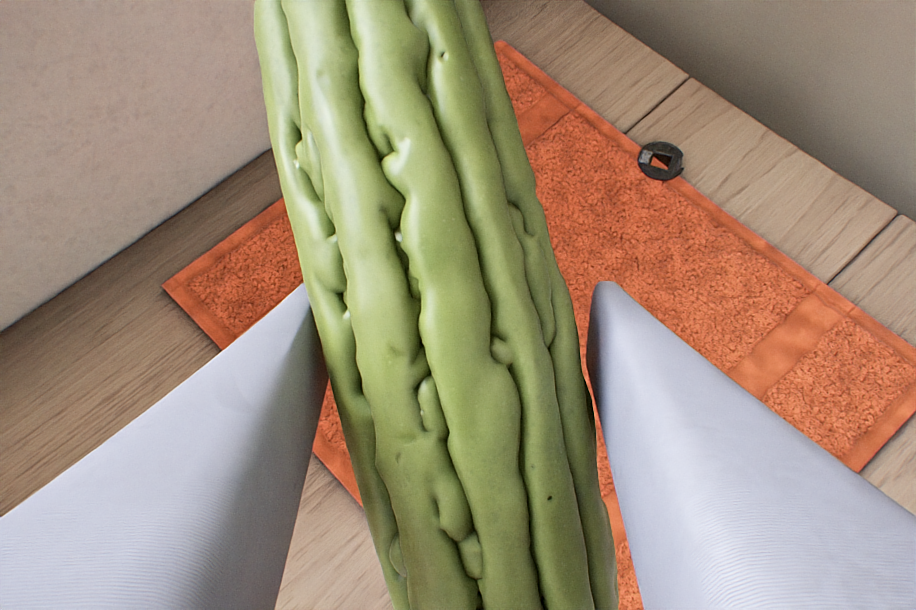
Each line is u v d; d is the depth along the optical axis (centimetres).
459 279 9.5
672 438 8.3
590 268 39.3
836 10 42.0
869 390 36.3
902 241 40.1
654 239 39.9
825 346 37.2
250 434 8.4
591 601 11.1
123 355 38.0
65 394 37.2
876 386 36.4
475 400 9.7
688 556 7.2
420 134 9.3
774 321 37.8
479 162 9.6
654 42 52.8
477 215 9.6
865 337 37.4
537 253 10.2
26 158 33.4
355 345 10.3
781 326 37.7
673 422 8.5
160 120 36.9
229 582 7.2
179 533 7.0
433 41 9.6
